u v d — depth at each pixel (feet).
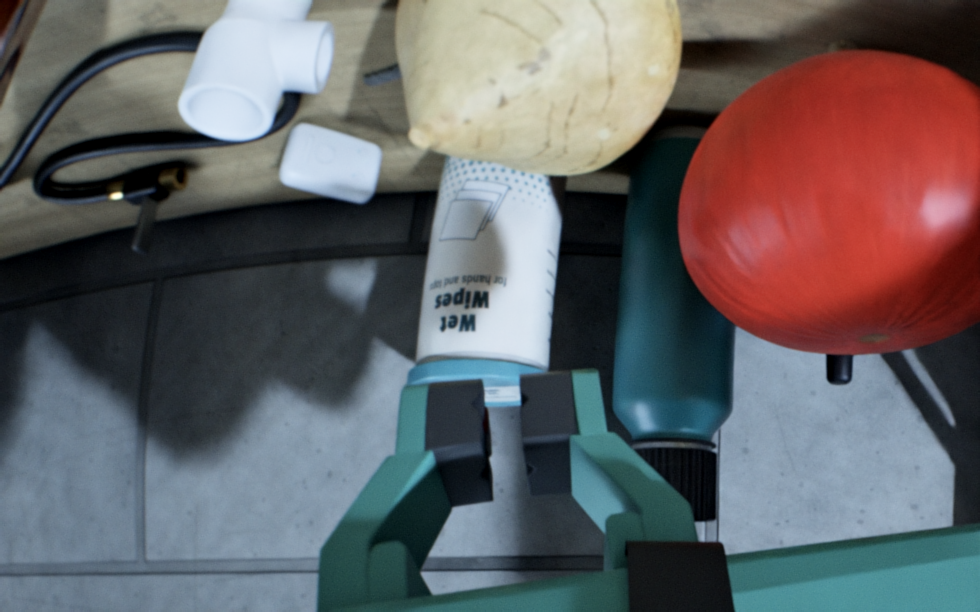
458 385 0.300
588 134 0.607
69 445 0.836
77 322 0.804
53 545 0.837
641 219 0.973
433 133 0.469
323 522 1.108
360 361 1.102
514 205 0.858
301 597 1.102
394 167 0.949
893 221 0.579
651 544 0.263
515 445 1.236
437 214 0.849
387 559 0.242
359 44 0.586
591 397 0.323
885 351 0.878
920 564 0.302
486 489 0.326
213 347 0.969
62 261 0.753
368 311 1.094
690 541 0.276
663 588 0.249
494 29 0.438
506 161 0.601
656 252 0.966
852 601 0.280
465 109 0.472
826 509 1.471
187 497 0.982
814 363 1.430
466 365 0.846
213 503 1.008
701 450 1.056
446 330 0.845
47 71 0.306
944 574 0.305
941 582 0.302
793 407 1.423
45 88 0.330
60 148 0.465
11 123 0.337
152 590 0.961
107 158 0.564
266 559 1.066
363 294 1.085
